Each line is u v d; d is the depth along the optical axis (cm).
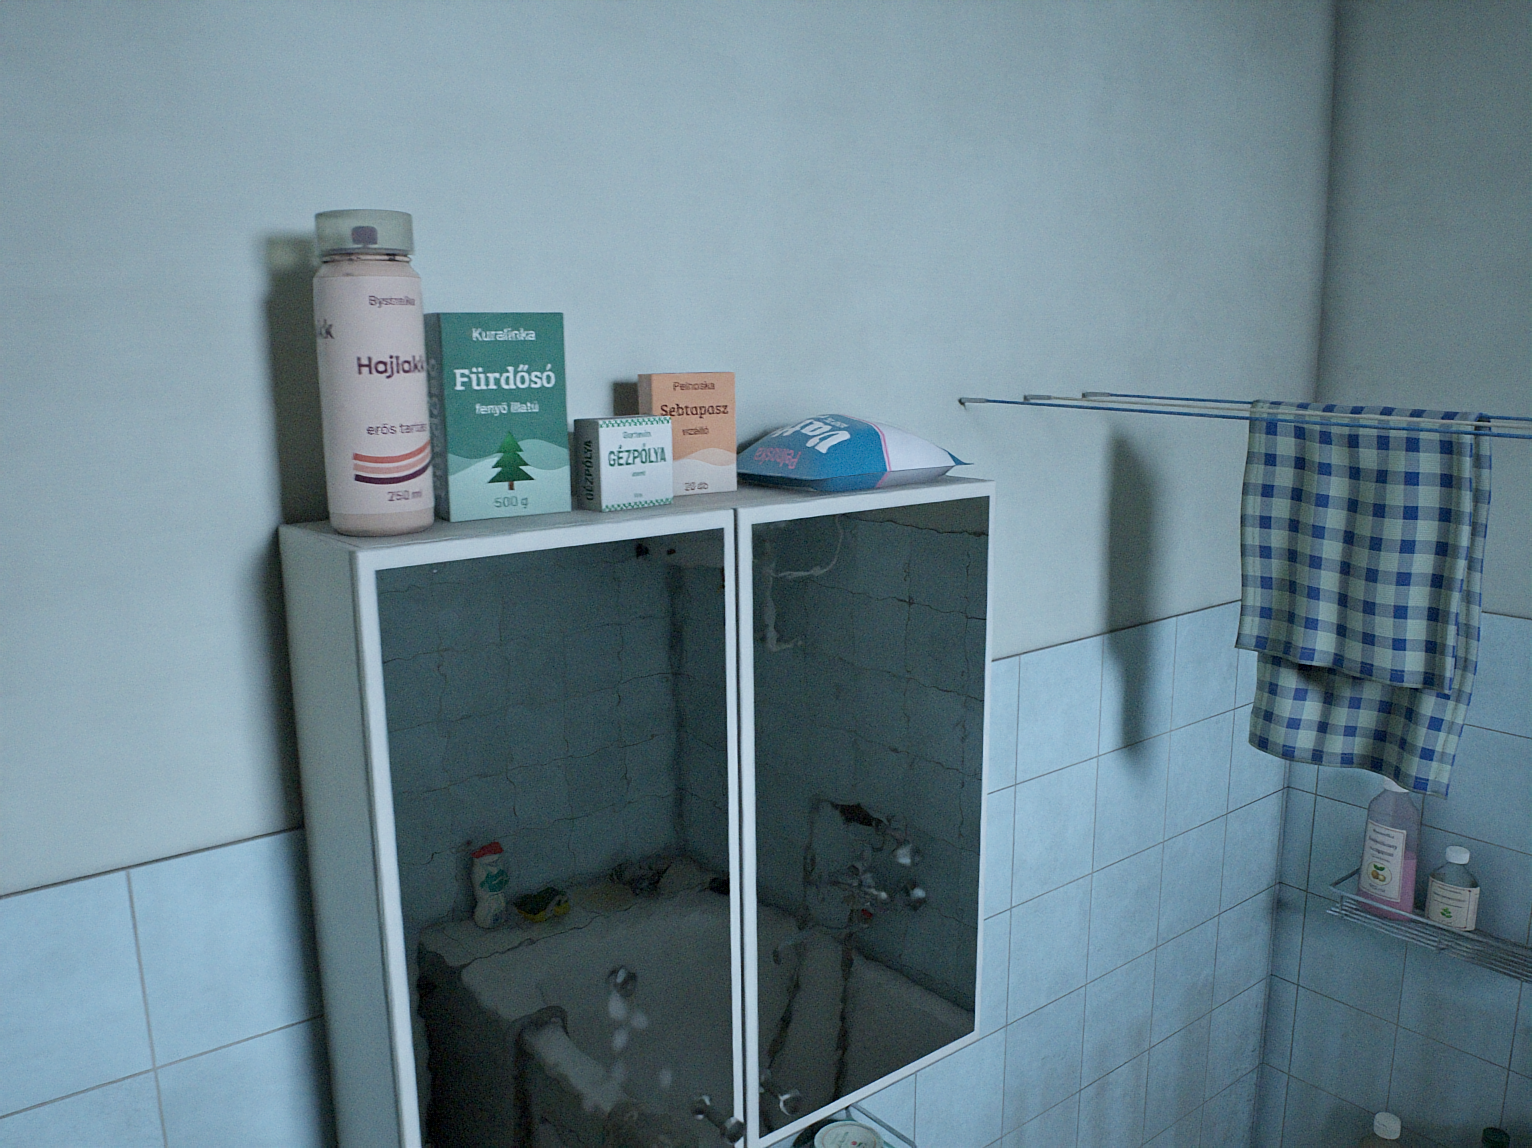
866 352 115.0
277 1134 89.7
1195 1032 171.2
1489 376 148.7
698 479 97.1
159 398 78.2
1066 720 141.5
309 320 83.4
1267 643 120.5
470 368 82.2
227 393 80.8
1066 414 134.4
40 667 76.1
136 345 76.9
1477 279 148.3
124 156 74.8
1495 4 142.1
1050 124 126.2
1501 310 146.6
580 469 88.6
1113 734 147.8
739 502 92.0
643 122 97.0
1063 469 135.4
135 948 81.6
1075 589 139.8
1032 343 129.2
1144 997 161.3
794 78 105.4
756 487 101.7
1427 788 111.1
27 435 73.8
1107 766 148.0
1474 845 156.7
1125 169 134.7
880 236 114.0
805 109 106.6
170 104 76.0
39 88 71.4
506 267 91.7
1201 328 147.9
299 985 89.2
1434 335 153.3
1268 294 156.1
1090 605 142.0
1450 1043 162.1
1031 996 145.4
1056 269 129.9
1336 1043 175.6
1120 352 138.7
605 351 98.0
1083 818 146.5
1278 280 157.1
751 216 104.7
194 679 82.1
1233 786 167.3
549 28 90.9
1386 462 108.4
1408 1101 167.7
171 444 79.1
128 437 77.4
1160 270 141.2
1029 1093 148.3
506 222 91.2
